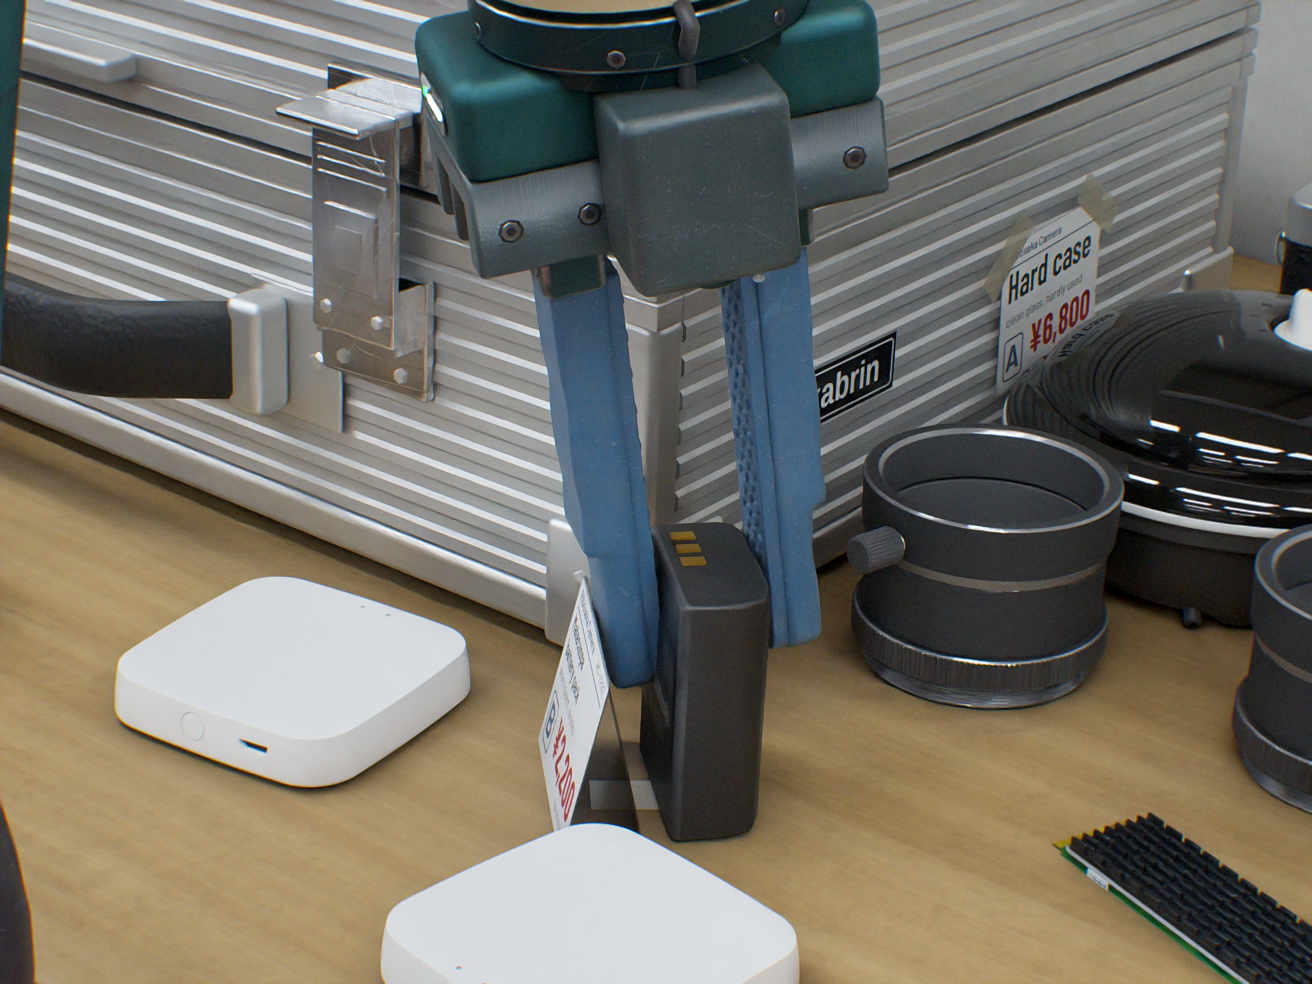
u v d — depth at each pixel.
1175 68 0.782
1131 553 0.688
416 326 0.659
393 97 0.641
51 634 0.667
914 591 0.647
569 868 0.560
